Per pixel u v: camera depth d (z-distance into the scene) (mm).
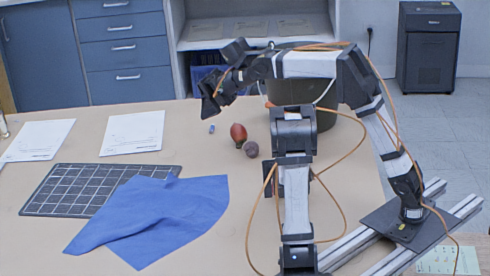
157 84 3669
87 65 3588
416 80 3923
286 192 1306
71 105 3759
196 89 3828
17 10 3357
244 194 1871
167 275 1617
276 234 1716
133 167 2026
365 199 1815
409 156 1441
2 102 3118
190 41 3626
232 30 3723
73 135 2238
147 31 3453
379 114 1463
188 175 1971
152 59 3565
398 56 3988
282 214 1784
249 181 1922
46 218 1849
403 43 3787
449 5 3728
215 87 1651
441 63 3838
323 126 2102
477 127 3646
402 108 3865
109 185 1954
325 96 2015
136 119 2288
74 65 3587
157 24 3426
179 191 1904
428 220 1647
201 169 1993
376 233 1647
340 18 3963
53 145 2192
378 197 1819
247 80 1612
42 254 1718
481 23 3933
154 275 1620
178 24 3649
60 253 1716
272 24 3764
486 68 4136
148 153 2094
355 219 1746
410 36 3732
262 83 3390
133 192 1891
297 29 3670
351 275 1573
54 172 2042
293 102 2021
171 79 3647
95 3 3342
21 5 3338
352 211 1775
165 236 1739
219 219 1784
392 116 3789
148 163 2044
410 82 3934
